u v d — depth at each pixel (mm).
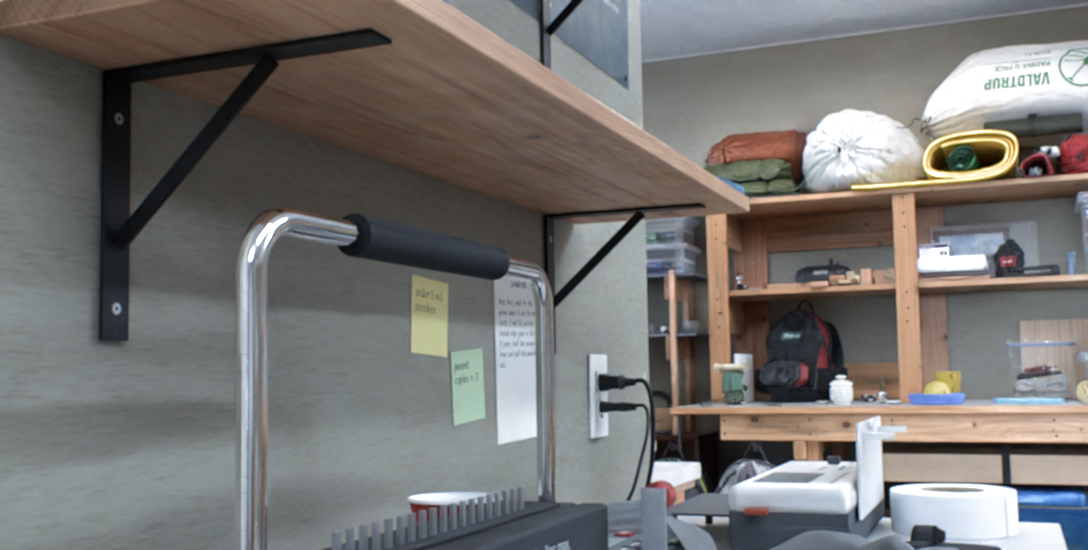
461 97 816
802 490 1263
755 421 3787
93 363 713
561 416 1449
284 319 904
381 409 1036
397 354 1068
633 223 1381
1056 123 3844
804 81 4542
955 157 3872
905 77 4390
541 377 930
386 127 909
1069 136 3870
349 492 980
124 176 737
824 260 4466
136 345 749
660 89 4778
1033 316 4157
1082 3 4154
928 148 3878
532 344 1367
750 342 4539
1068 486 3548
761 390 4308
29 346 667
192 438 796
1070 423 3415
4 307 652
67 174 700
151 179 769
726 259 4199
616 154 1037
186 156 708
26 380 664
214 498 815
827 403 3890
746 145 4418
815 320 4194
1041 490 3500
